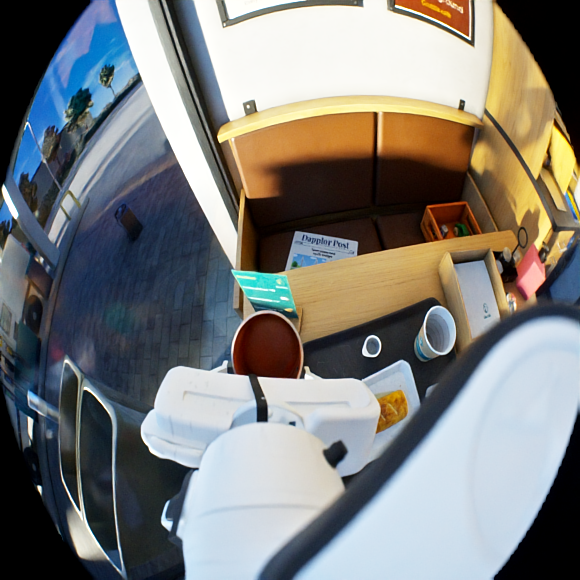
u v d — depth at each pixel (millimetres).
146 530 323
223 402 160
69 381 453
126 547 213
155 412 130
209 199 943
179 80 475
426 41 399
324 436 140
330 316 498
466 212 760
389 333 453
